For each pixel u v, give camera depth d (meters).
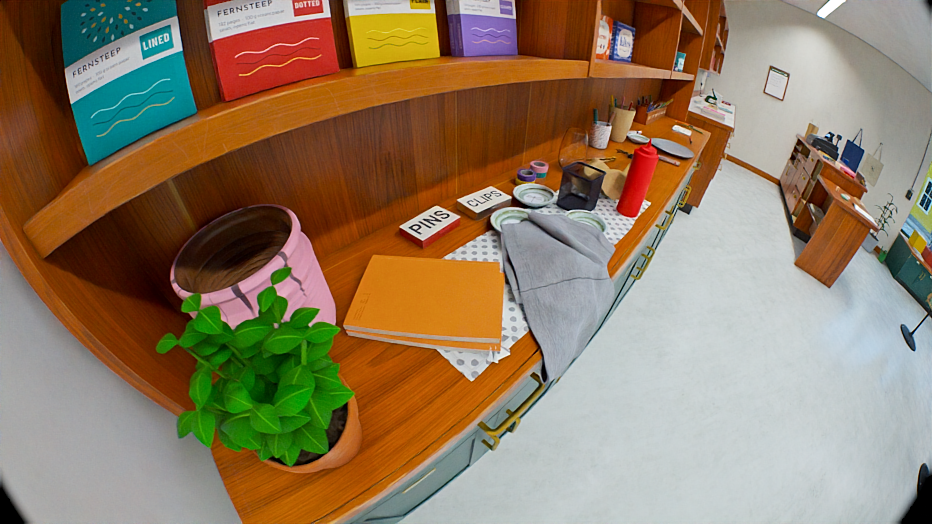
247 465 0.231
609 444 0.931
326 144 0.427
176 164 0.158
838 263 1.292
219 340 0.155
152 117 0.199
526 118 0.741
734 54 2.727
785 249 1.850
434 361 0.368
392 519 0.548
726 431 0.855
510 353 0.377
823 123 2.061
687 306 1.461
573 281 0.427
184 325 0.348
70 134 0.138
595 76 0.506
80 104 0.123
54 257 0.098
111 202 0.126
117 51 0.134
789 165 2.631
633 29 0.852
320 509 0.209
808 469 0.513
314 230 0.486
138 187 0.140
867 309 1.107
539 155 0.873
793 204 2.150
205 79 0.254
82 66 0.106
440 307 0.409
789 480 0.530
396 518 0.579
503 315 0.426
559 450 0.937
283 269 0.192
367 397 0.324
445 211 0.603
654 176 0.819
